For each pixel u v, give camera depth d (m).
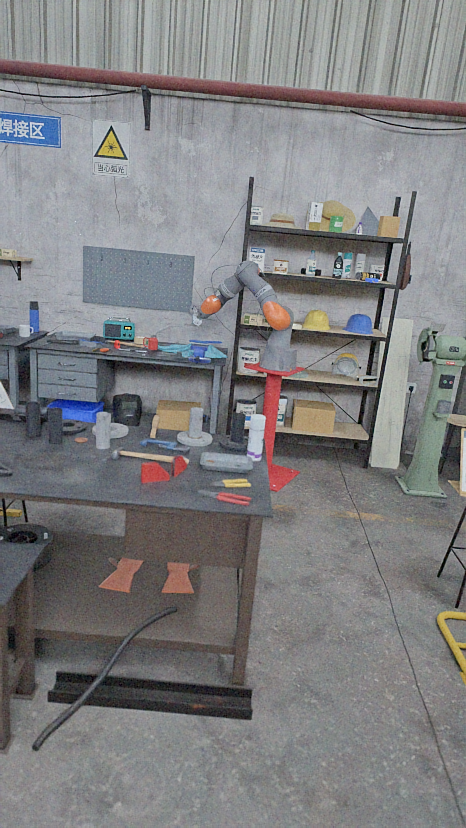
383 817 1.710
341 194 4.276
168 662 2.240
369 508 3.769
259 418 2.309
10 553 1.853
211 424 4.161
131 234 4.405
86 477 2.061
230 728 1.965
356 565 3.063
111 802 1.678
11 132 4.207
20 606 1.903
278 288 4.500
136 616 2.225
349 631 2.524
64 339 4.335
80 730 1.905
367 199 4.281
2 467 2.026
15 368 4.073
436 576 3.031
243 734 1.946
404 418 4.802
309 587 2.823
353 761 1.885
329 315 4.554
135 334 4.645
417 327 4.564
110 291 4.522
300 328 4.182
